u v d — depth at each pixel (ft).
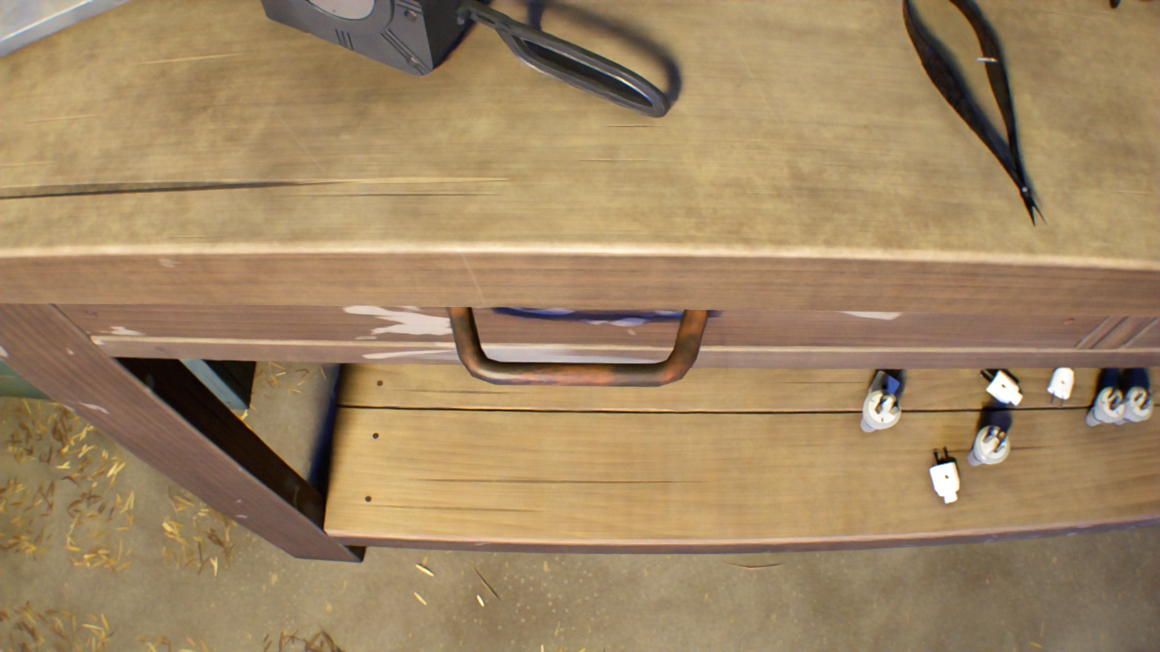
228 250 0.853
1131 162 0.883
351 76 0.926
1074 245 0.842
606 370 1.219
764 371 3.237
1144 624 3.419
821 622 3.509
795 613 3.527
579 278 0.894
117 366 1.630
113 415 1.915
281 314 1.387
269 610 3.546
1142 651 3.371
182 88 0.928
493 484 3.091
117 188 0.880
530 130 0.894
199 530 3.675
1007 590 3.524
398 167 0.880
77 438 3.832
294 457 3.804
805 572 3.592
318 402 3.900
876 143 0.887
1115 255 0.837
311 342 1.498
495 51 0.935
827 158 0.880
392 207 0.863
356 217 0.859
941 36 0.946
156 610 3.533
